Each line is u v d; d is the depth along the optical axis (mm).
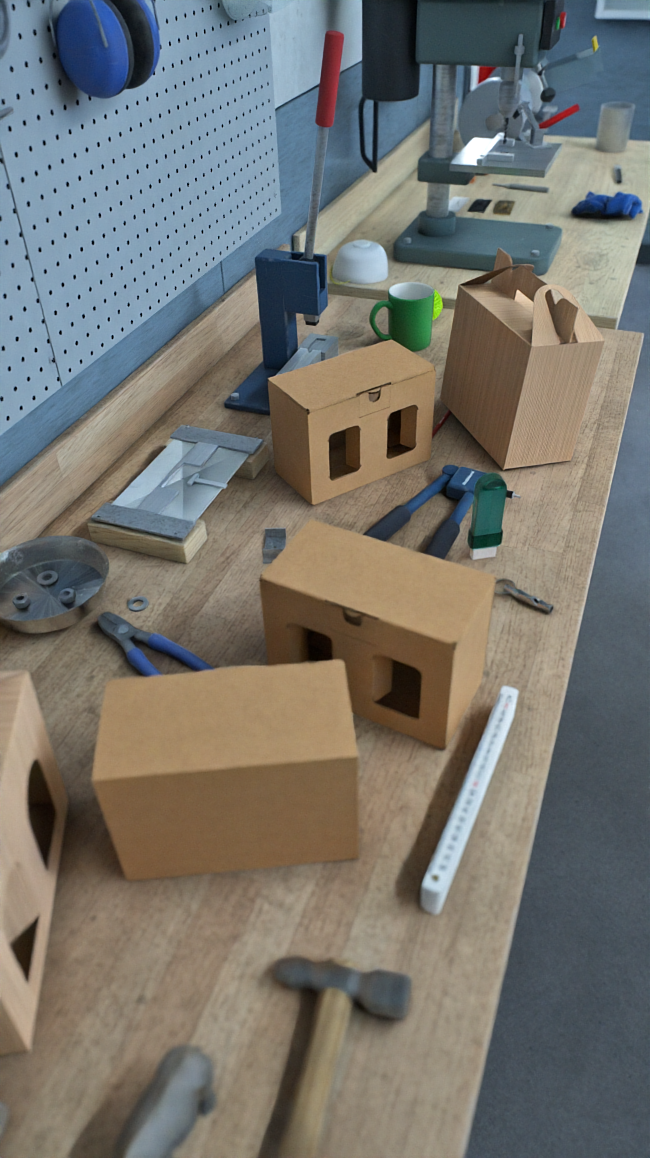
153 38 954
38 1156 566
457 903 693
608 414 1282
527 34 1500
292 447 1108
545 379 1085
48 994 647
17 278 946
